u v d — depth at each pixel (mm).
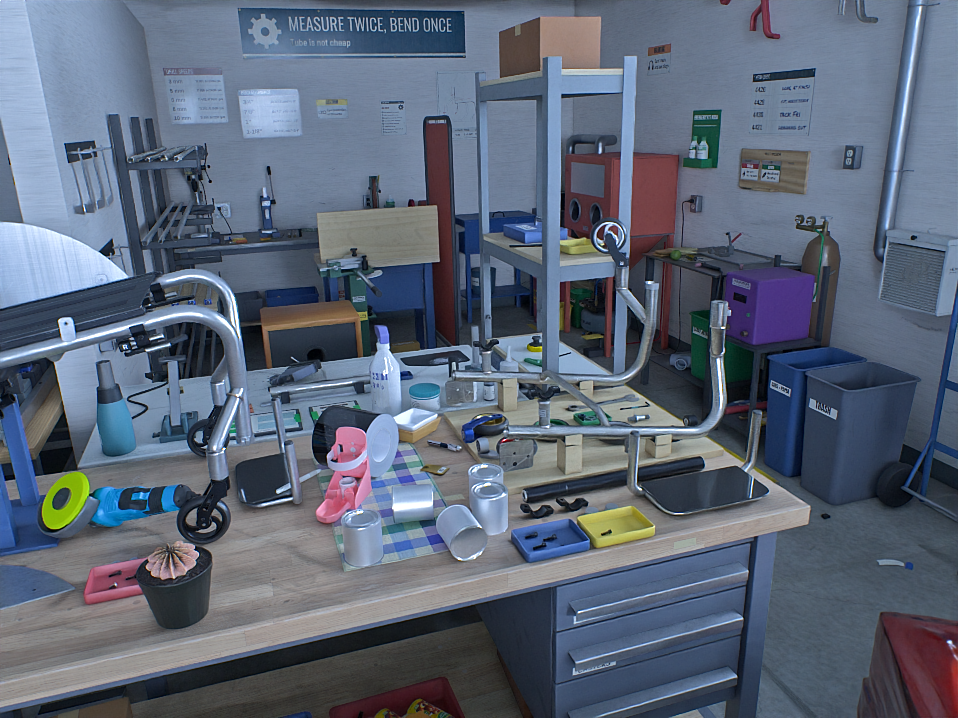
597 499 1565
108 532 1495
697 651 1614
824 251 3684
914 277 3293
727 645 1639
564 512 1518
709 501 1502
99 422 1817
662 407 4397
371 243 4340
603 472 1652
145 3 5329
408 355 2570
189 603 1185
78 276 1611
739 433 4015
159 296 1649
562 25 1977
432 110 6182
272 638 1214
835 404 3131
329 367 2447
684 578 1523
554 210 1985
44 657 1144
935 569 2785
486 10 6081
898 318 3544
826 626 2496
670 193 5117
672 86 5078
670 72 5081
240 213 5948
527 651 1661
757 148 4340
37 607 1265
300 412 2089
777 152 4161
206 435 1787
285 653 2446
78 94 2577
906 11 3302
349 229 4276
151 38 5404
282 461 1731
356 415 1667
